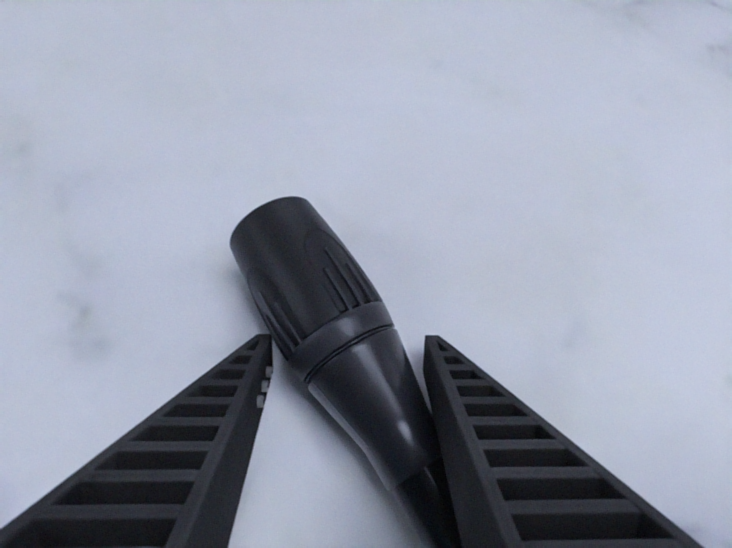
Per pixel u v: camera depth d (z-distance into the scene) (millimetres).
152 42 218
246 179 193
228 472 102
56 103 202
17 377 159
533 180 200
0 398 156
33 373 160
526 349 172
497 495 87
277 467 153
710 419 165
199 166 194
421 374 166
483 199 195
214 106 206
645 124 214
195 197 188
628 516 85
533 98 217
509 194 196
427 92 215
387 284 178
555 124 212
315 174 195
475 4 238
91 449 152
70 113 201
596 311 179
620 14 241
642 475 157
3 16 219
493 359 170
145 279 174
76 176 189
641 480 157
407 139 204
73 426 154
